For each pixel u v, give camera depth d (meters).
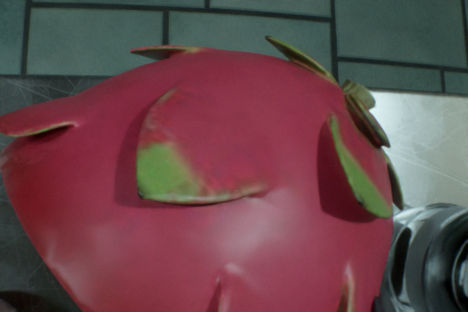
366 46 1.332
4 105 0.275
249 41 1.261
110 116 0.095
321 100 0.104
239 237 0.085
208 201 0.082
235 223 0.085
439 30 1.389
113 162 0.088
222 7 1.254
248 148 0.090
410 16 1.371
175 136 0.086
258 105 0.096
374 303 0.101
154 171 0.081
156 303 0.081
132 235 0.082
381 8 1.352
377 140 0.114
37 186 0.089
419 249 0.220
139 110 0.095
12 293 0.269
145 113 0.094
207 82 0.099
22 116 0.097
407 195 0.325
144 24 1.207
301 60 0.117
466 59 1.404
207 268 0.083
